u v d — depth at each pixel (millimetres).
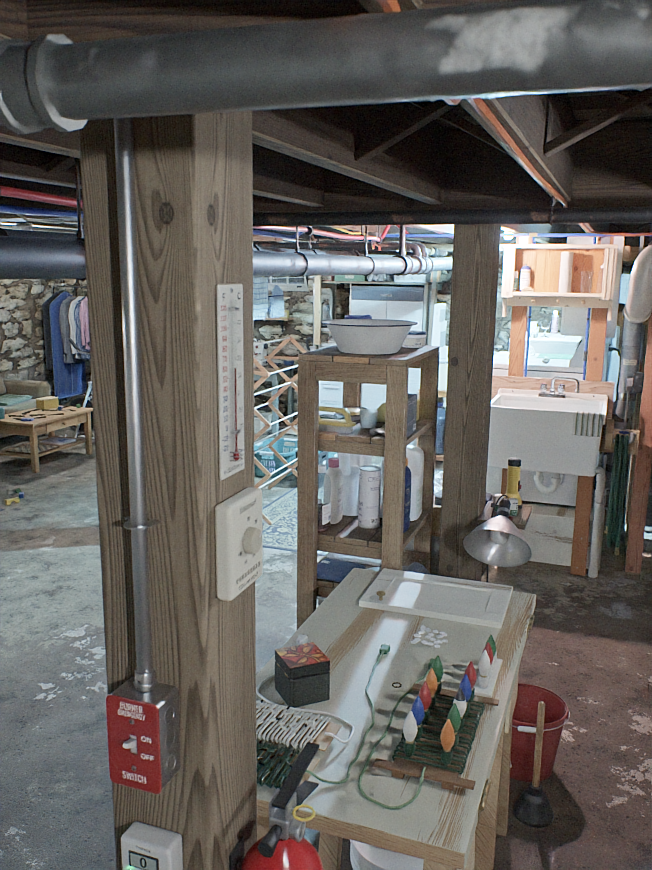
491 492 5219
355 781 1557
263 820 1872
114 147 820
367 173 1851
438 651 2091
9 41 539
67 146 1496
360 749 1652
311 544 2726
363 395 8279
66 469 7266
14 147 1939
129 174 796
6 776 2898
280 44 465
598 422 4109
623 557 5190
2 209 2295
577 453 4196
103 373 879
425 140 2335
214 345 864
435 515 3080
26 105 534
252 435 975
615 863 2506
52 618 4199
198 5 728
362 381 2546
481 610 2317
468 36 427
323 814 1462
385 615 2305
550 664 3769
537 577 4835
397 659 2046
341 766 1604
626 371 4713
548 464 4265
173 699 918
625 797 2822
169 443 866
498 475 5180
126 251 810
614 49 405
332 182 2750
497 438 4328
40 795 2797
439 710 1764
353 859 2075
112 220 837
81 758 3009
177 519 882
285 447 7499
